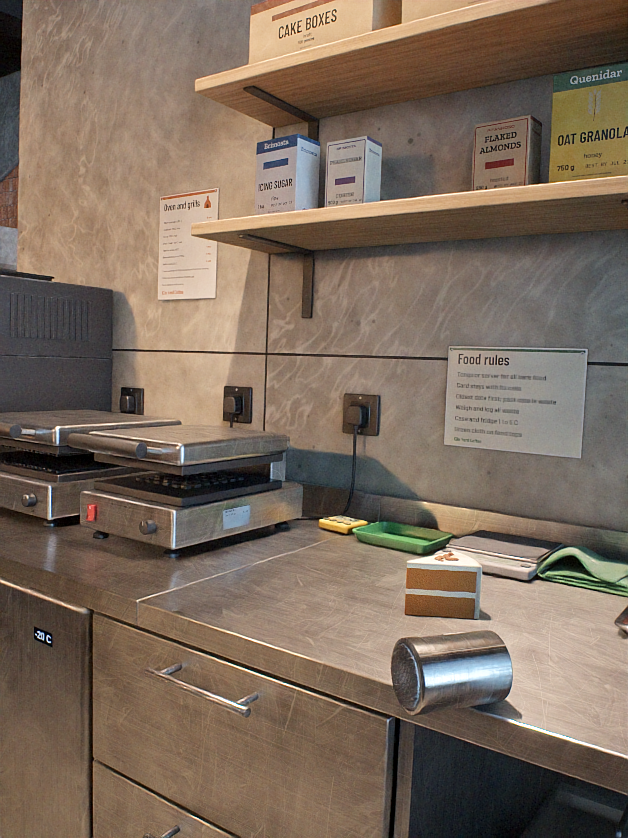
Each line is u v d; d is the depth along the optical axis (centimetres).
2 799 122.6
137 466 121.2
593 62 118.2
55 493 131.5
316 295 154.9
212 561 114.9
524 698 70.2
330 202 134.9
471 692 65.0
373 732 75.4
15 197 915.0
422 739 76.7
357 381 149.9
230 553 120.2
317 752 79.8
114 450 113.1
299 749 81.3
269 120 154.5
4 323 163.8
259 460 130.8
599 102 105.1
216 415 173.3
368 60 121.8
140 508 117.5
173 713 93.2
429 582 92.4
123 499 120.5
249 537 131.6
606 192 96.3
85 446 117.3
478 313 133.9
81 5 196.9
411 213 113.6
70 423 137.1
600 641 85.9
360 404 148.6
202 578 105.8
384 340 145.7
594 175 106.1
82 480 137.1
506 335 131.0
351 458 151.5
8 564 112.3
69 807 111.1
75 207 201.4
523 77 126.0
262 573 109.4
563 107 108.2
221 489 124.3
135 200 186.8
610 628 90.4
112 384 195.0
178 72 176.1
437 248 138.1
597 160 105.7
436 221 118.9
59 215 205.8
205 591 99.8
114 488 124.9
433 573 92.2
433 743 79.2
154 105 181.4
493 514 132.4
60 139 204.3
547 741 63.6
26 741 117.2
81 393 182.7
